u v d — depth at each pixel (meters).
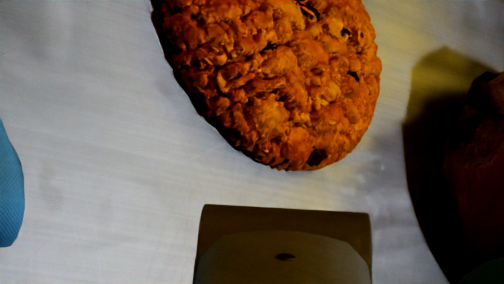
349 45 0.397
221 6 0.360
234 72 0.357
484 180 0.410
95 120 0.334
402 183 0.416
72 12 0.340
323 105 0.378
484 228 0.407
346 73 0.391
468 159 0.421
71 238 0.316
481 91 0.442
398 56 0.438
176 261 0.337
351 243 0.153
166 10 0.363
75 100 0.331
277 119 0.364
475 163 0.416
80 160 0.326
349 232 0.155
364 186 0.402
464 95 0.459
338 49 0.388
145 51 0.355
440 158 0.436
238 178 0.364
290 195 0.377
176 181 0.347
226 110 0.359
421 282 0.406
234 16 0.361
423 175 0.426
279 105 0.365
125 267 0.324
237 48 0.360
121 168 0.334
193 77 0.357
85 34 0.341
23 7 0.329
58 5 0.338
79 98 0.332
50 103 0.325
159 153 0.346
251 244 0.145
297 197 0.379
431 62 0.451
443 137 0.441
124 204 0.331
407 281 0.402
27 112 0.319
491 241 0.406
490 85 0.428
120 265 0.323
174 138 0.351
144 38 0.356
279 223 0.156
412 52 0.445
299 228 0.155
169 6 0.361
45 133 0.321
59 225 0.314
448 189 0.425
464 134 0.428
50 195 0.315
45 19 0.333
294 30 0.377
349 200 0.395
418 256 0.410
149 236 0.333
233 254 0.143
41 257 0.307
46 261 0.308
